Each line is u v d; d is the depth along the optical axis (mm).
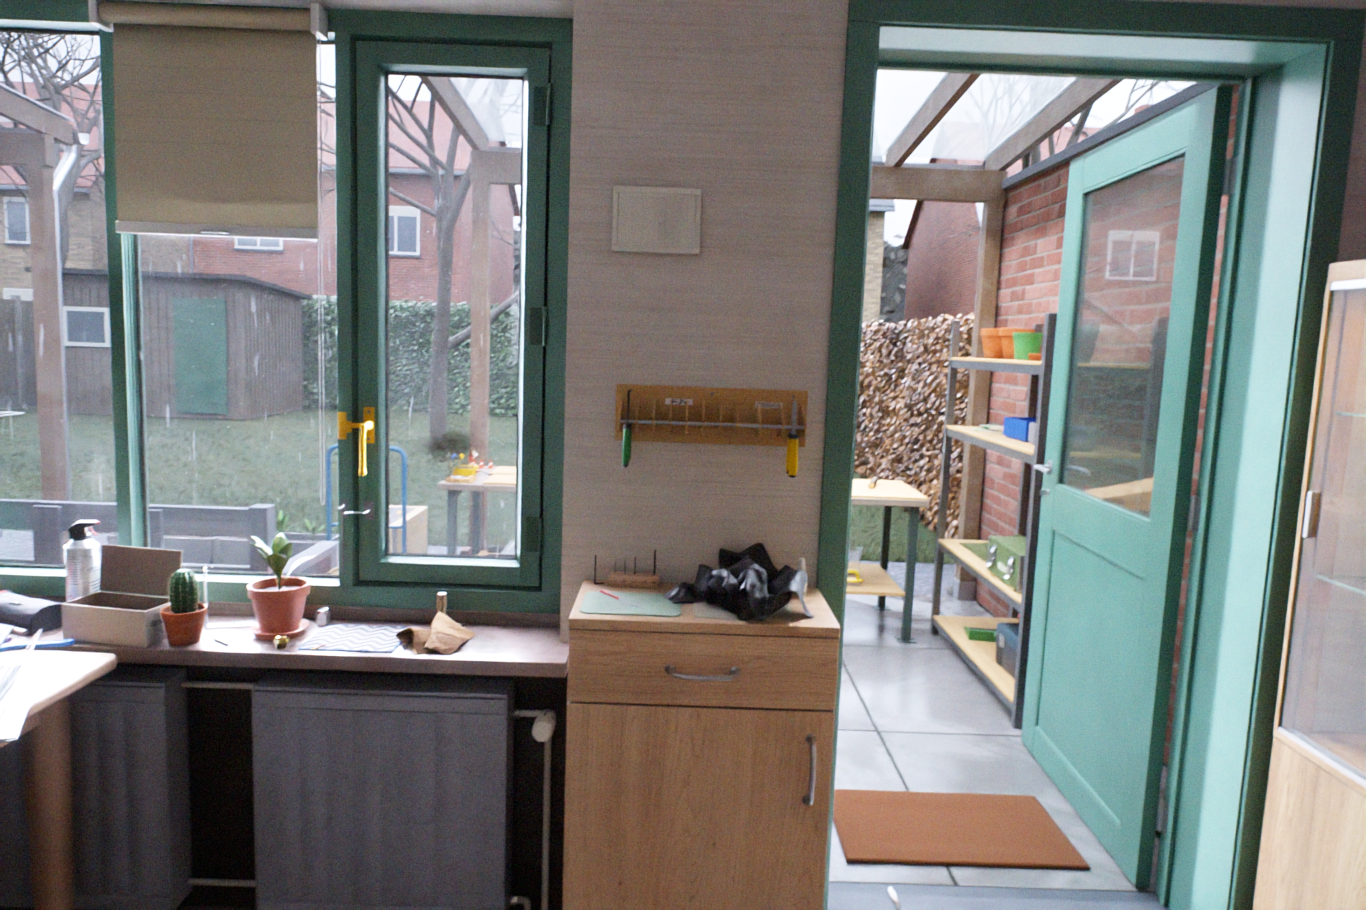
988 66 2166
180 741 2070
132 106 2035
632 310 2001
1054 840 2714
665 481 2047
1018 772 3176
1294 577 2024
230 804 2130
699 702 1798
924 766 3195
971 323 6761
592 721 1802
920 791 3012
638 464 2042
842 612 2070
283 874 2049
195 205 2059
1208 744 2268
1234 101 3009
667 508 2054
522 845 2144
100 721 2005
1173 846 2402
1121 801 2598
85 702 2000
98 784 2027
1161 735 2445
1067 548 3074
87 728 2007
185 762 2095
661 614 1812
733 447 2038
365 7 2016
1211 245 2292
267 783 2028
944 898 2425
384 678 2071
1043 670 3243
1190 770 2341
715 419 2018
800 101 1950
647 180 1968
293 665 1955
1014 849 2662
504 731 2016
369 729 2009
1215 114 2255
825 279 1995
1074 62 2118
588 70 1941
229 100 2034
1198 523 2343
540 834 2141
